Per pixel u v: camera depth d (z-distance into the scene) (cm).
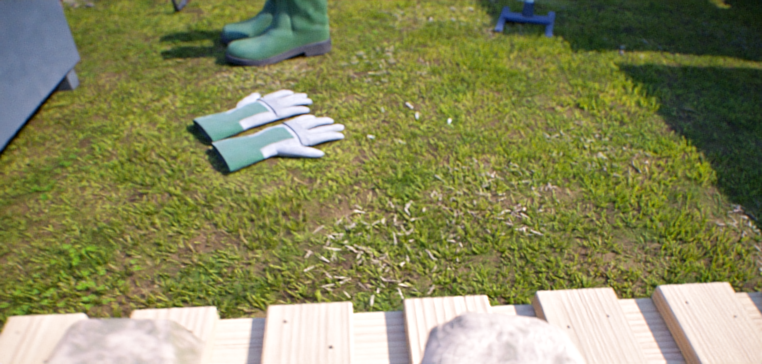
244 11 168.9
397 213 91.8
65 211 94.0
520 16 158.3
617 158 104.4
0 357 52.8
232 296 78.5
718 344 53.2
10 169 104.5
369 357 55.5
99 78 136.1
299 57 141.5
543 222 89.0
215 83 130.7
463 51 142.0
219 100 124.0
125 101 123.6
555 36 153.0
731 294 58.3
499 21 158.1
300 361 52.5
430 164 102.9
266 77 132.8
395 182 98.8
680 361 54.5
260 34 137.8
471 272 81.3
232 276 80.8
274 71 134.4
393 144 108.2
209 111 120.2
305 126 110.2
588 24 161.0
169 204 94.3
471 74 132.1
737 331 54.4
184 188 97.6
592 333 54.5
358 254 84.7
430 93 125.1
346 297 78.1
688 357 53.7
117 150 108.9
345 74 133.3
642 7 175.4
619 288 78.4
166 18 169.4
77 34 161.8
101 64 143.1
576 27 157.3
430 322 55.9
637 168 102.1
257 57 136.4
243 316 74.9
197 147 108.8
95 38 158.4
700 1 184.2
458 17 164.4
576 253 84.5
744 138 111.7
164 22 166.0
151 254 84.1
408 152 105.4
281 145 104.6
